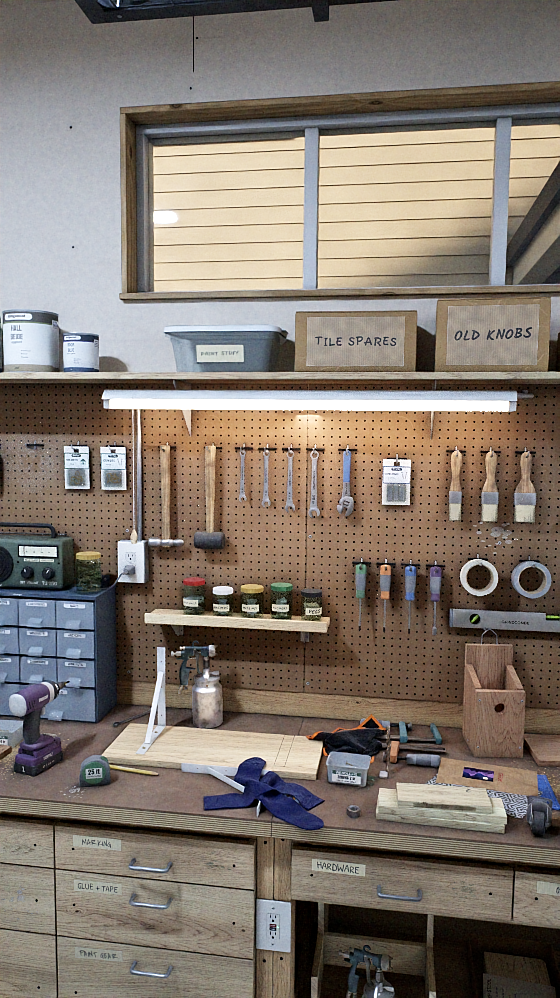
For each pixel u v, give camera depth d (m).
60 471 2.441
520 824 1.759
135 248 2.443
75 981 1.921
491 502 2.196
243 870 1.816
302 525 2.332
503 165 2.276
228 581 2.388
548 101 2.209
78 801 1.845
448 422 2.231
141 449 2.390
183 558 2.405
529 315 1.973
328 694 2.378
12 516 2.484
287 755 2.073
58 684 2.086
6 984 1.954
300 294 2.268
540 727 2.282
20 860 1.911
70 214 2.382
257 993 1.864
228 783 1.931
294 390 2.119
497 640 2.273
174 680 2.451
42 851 1.898
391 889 1.761
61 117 2.355
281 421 2.310
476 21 2.137
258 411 2.318
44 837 1.893
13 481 2.471
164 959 1.874
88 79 2.329
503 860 1.733
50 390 2.419
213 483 2.316
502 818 1.722
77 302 2.407
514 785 1.937
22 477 2.464
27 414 2.440
